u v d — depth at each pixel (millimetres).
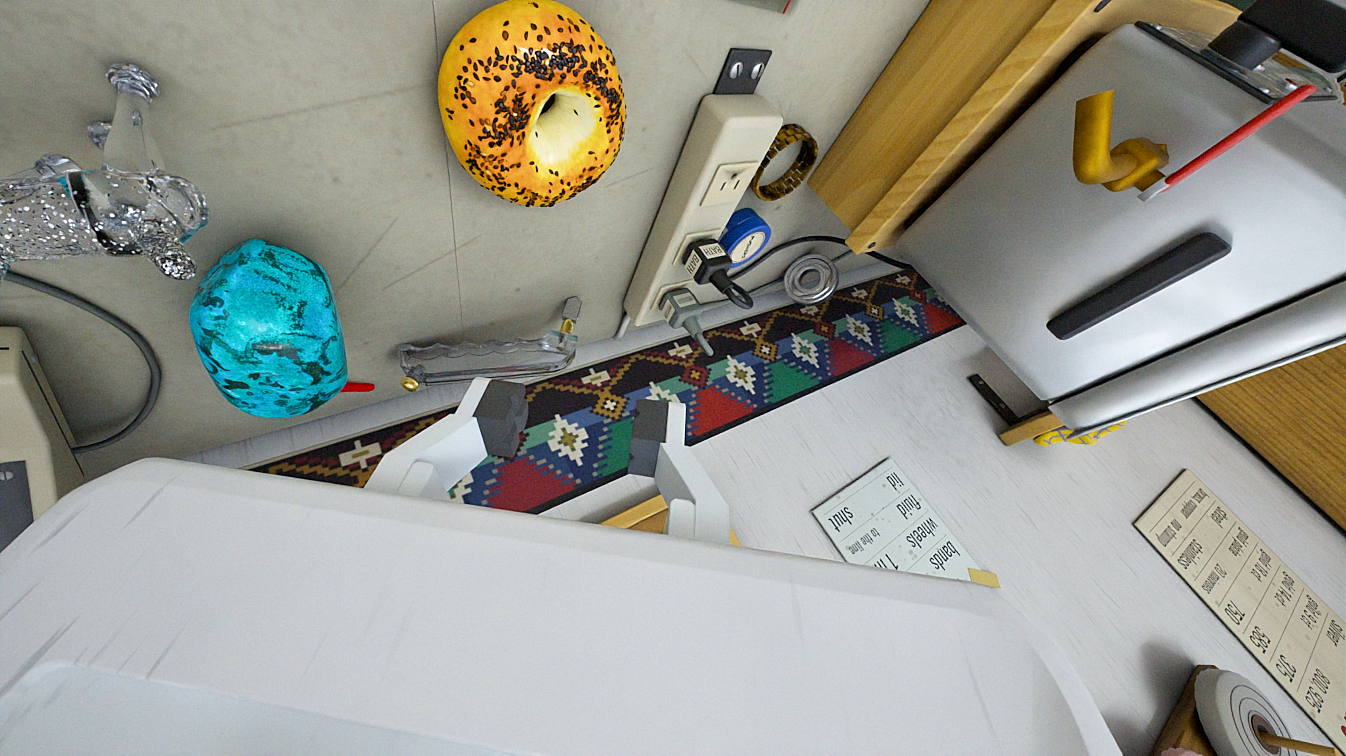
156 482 92
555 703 68
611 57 202
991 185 300
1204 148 223
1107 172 208
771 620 77
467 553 84
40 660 70
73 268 195
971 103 283
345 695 68
